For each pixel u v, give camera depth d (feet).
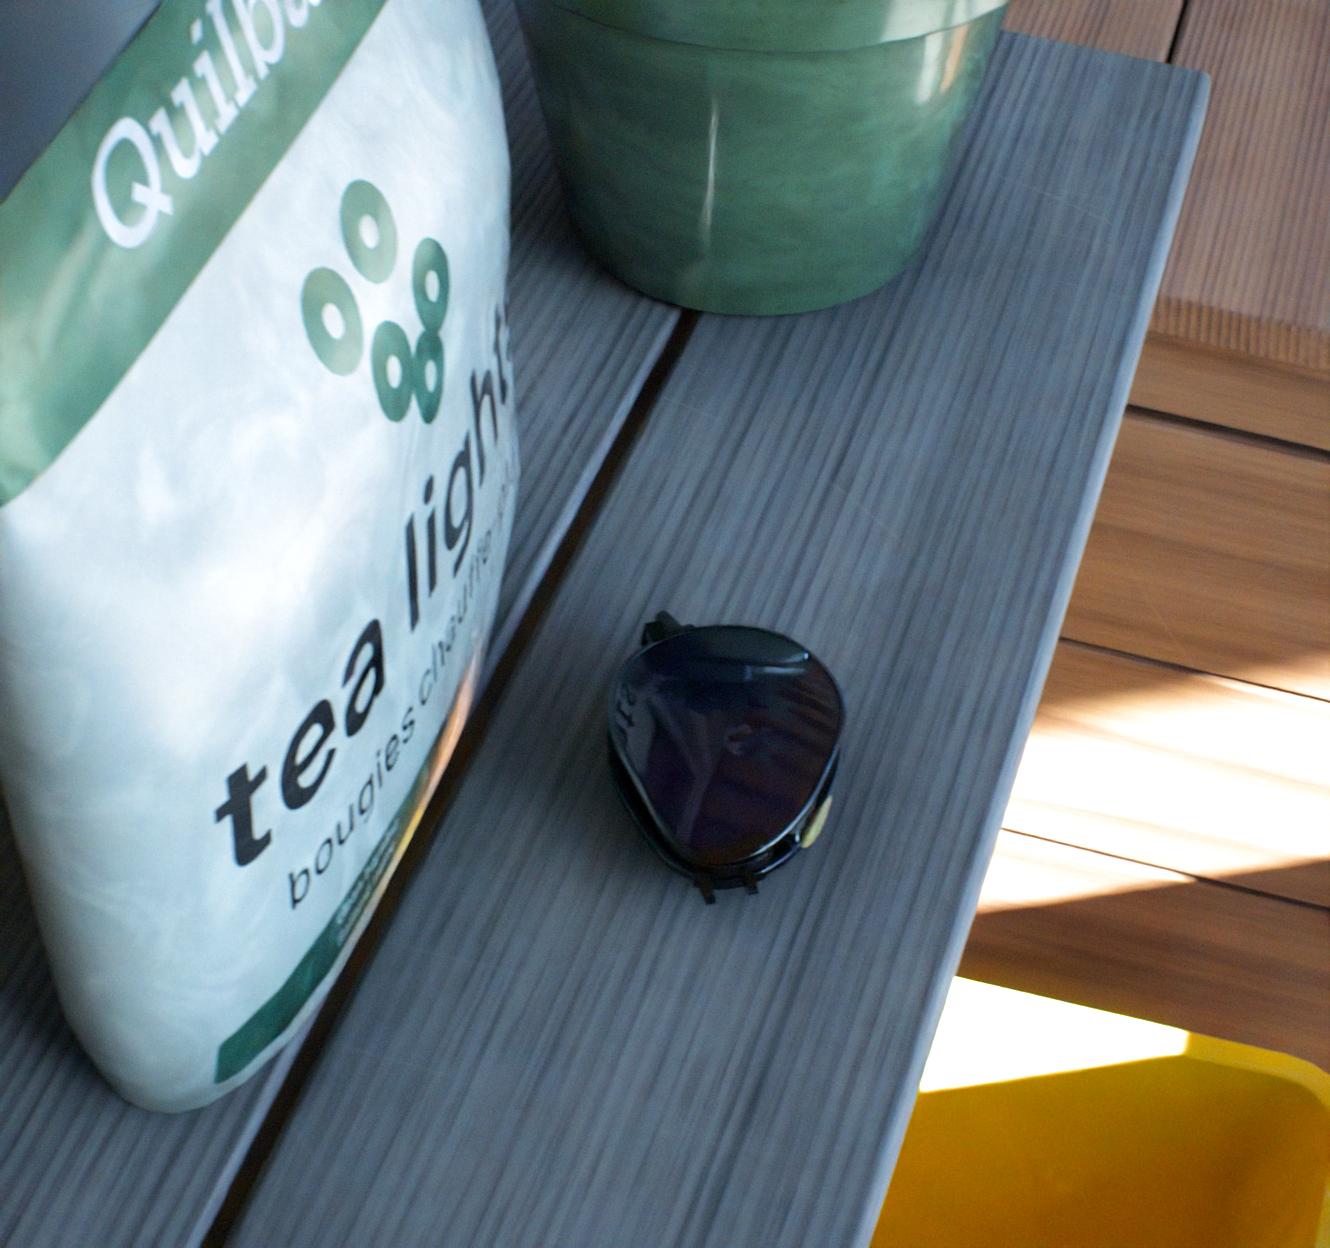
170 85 1.249
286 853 1.450
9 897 1.644
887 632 1.838
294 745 1.403
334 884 1.532
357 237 1.408
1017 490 1.952
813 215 1.996
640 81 1.900
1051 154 2.286
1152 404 3.121
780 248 2.023
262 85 1.336
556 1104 1.539
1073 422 2.012
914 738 1.764
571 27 1.903
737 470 1.962
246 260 1.311
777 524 1.918
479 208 1.559
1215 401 3.086
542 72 2.004
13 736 1.262
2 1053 1.553
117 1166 1.496
